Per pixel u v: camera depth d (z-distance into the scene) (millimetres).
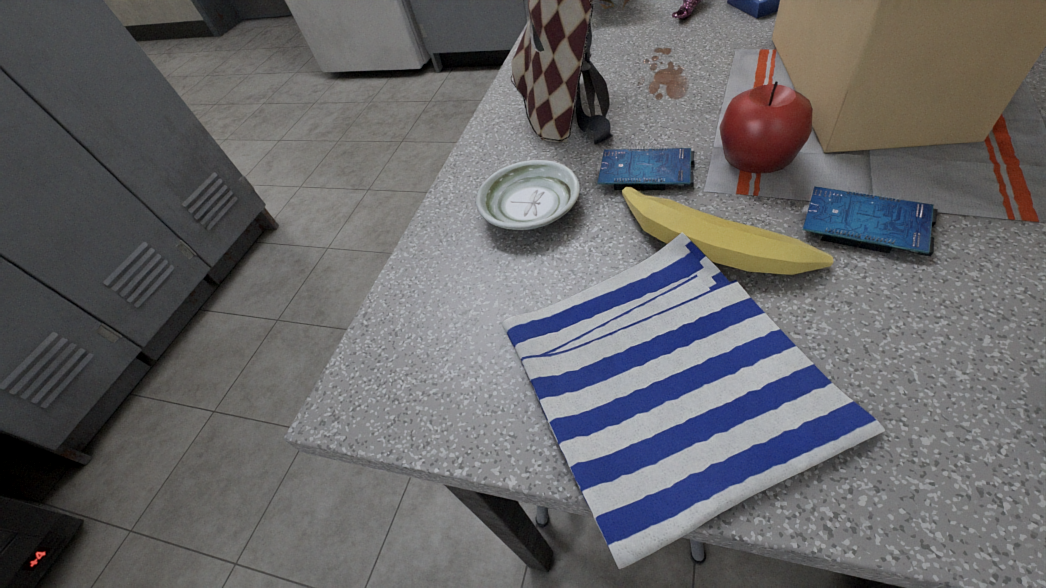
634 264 404
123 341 1282
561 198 456
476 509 595
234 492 1136
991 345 314
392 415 351
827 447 281
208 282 1621
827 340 334
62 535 1078
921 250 356
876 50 372
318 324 1425
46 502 1198
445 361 374
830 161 442
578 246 427
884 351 323
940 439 284
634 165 468
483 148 545
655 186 453
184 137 1378
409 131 2019
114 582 1049
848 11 391
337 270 1557
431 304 412
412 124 2051
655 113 535
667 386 327
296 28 2986
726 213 424
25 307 1083
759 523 272
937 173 413
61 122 1109
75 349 1181
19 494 1225
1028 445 275
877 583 774
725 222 374
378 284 437
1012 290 336
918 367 312
